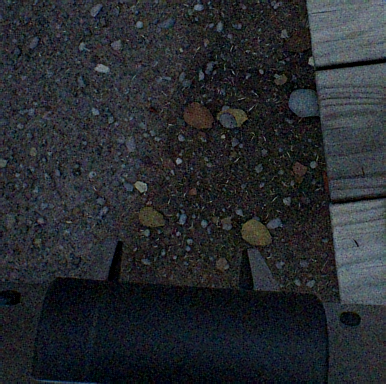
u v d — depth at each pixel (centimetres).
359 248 67.0
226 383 15.9
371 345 18.9
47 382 15.1
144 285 17.3
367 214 67.3
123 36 148.5
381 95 68.4
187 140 146.6
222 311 16.7
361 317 20.5
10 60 148.2
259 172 145.3
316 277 143.6
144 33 148.9
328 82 68.6
